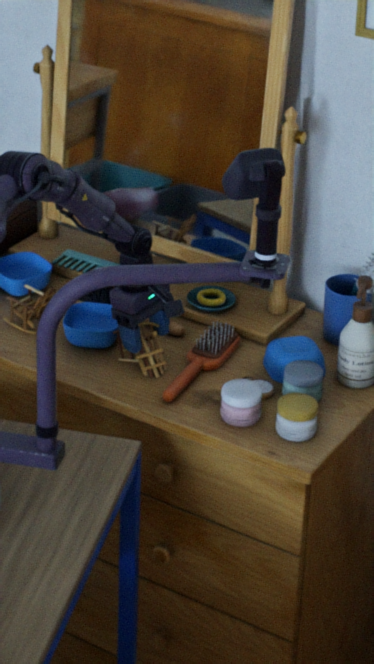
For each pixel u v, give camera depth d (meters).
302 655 2.508
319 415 2.430
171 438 2.433
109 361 2.551
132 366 2.540
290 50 2.606
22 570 2.054
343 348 2.491
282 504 2.359
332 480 2.417
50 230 2.904
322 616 2.547
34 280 2.723
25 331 2.627
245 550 2.436
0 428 2.364
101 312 2.643
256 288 2.768
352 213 2.659
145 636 2.636
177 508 2.485
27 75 2.938
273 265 1.940
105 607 2.664
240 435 2.366
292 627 2.443
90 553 2.099
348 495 2.505
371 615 2.796
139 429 2.464
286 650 2.468
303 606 2.450
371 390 2.507
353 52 2.543
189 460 2.430
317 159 2.657
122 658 2.510
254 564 2.437
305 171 2.679
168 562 2.539
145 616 2.617
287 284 2.789
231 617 2.509
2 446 2.015
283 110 2.658
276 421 2.370
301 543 2.370
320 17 2.552
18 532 2.129
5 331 2.625
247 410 2.374
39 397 1.976
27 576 2.043
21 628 1.948
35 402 2.570
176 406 2.434
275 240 1.928
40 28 2.879
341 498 2.478
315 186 2.680
